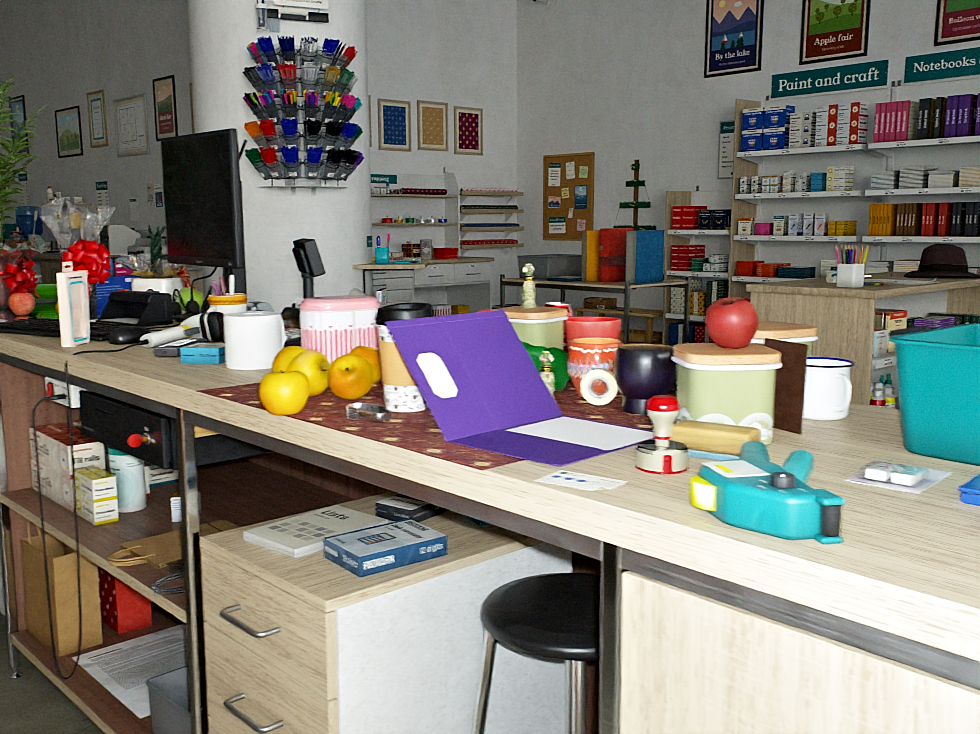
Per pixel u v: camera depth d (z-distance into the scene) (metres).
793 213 6.853
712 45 7.600
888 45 6.614
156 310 2.619
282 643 1.565
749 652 0.886
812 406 1.368
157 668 2.433
